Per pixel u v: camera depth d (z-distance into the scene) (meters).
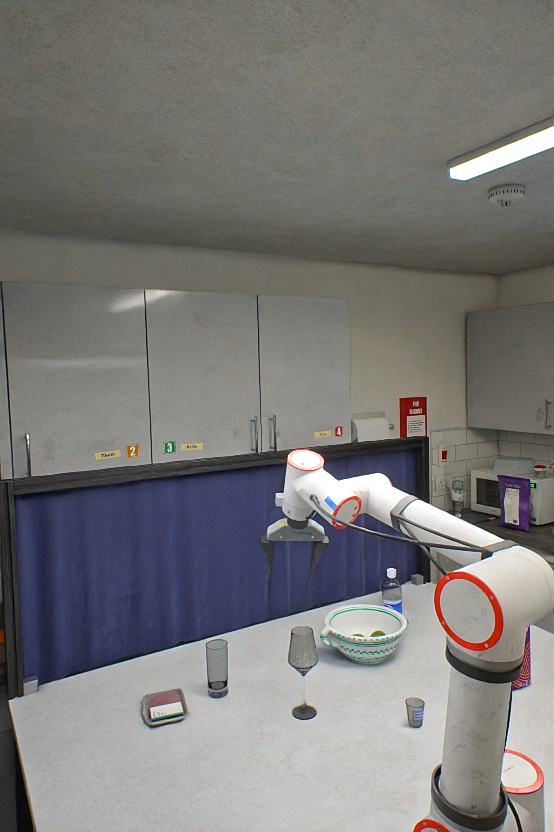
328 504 1.201
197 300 2.414
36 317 2.102
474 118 1.415
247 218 2.260
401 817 1.259
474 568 0.906
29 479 1.752
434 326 3.570
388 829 1.228
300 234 2.548
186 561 2.070
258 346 2.579
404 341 3.451
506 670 0.893
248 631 2.150
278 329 2.620
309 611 2.312
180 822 1.261
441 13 0.998
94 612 1.913
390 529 2.528
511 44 1.101
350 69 1.168
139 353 2.299
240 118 1.375
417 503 1.188
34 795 1.358
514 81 1.242
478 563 0.933
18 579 1.795
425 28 1.039
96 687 1.803
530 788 1.036
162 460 2.369
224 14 0.982
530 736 1.519
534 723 1.572
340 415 2.822
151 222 2.287
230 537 2.137
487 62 1.161
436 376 3.599
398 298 3.410
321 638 1.885
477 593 0.875
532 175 1.855
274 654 1.972
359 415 3.295
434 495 3.628
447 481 3.648
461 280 3.669
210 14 0.981
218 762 1.444
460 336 3.689
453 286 3.636
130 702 1.715
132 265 2.601
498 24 1.036
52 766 1.453
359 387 3.293
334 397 2.798
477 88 1.265
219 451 2.498
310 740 1.517
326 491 1.217
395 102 1.316
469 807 0.940
